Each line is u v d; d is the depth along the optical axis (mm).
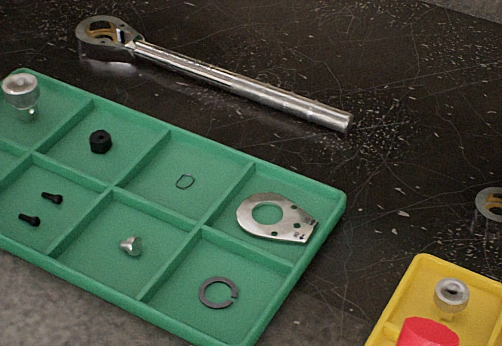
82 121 489
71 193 447
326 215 434
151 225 430
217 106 503
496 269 411
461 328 383
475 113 497
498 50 542
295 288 404
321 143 478
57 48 547
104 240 423
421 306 392
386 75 524
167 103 505
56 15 574
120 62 535
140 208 435
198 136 465
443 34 555
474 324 384
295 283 402
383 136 482
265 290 399
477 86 515
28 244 421
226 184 451
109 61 536
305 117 486
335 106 502
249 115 497
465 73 525
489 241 424
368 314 392
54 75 526
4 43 551
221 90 514
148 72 527
